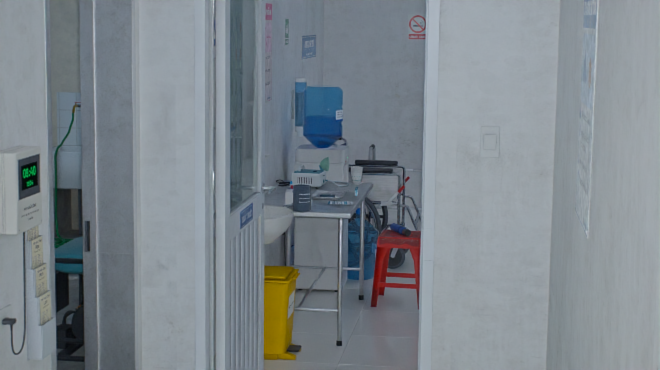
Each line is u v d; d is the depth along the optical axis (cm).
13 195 331.8
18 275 352.9
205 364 479.9
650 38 185.2
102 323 472.9
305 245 799.8
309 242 799.2
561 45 424.5
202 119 466.4
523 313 460.3
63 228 1004.7
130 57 456.9
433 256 461.6
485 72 449.9
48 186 373.8
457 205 458.1
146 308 480.4
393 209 985.8
